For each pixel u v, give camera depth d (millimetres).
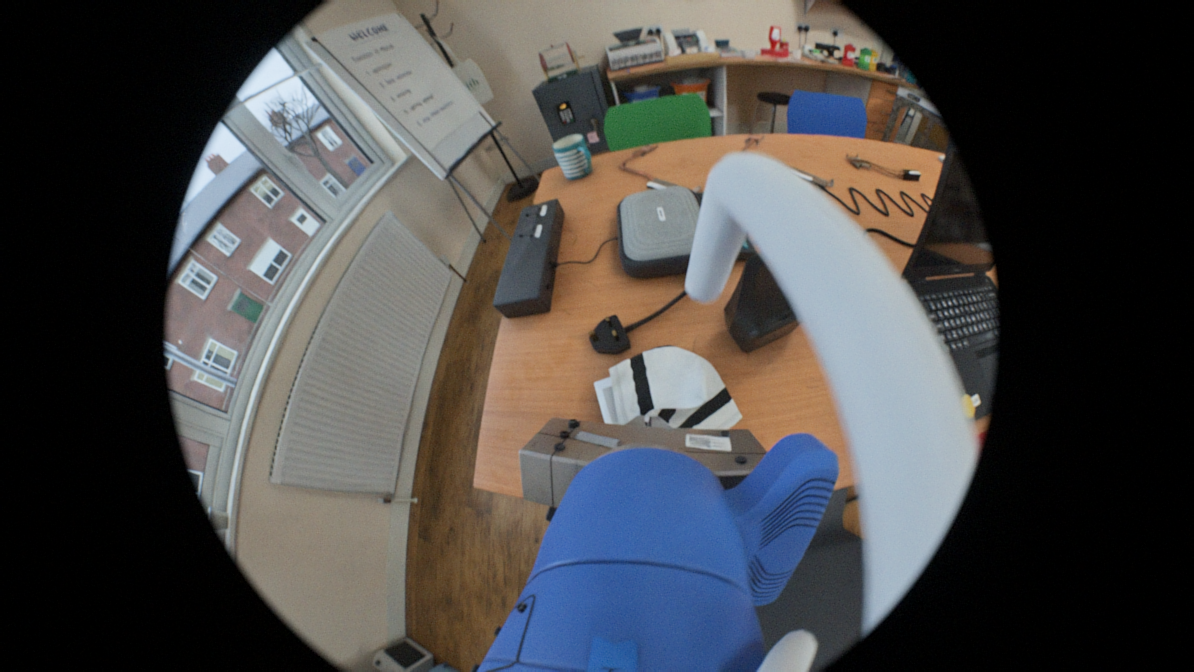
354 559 644
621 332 314
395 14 542
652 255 331
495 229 1980
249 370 514
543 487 121
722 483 96
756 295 213
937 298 168
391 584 737
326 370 739
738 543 52
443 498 1016
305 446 590
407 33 645
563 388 326
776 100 1097
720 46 953
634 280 372
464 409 1228
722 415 247
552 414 313
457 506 978
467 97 1075
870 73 545
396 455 994
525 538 836
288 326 641
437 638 622
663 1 870
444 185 1583
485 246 1898
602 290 382
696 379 236
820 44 710
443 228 1592
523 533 849
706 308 314
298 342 681
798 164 388
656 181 463
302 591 355
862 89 710
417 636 629
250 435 426
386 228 1062
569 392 321
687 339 304
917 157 275
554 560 51
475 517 931
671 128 677
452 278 1654
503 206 2153
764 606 184
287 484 478
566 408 312
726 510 64
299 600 321
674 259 323
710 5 821
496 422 332
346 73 495
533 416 320
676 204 357
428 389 1358
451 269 1596
